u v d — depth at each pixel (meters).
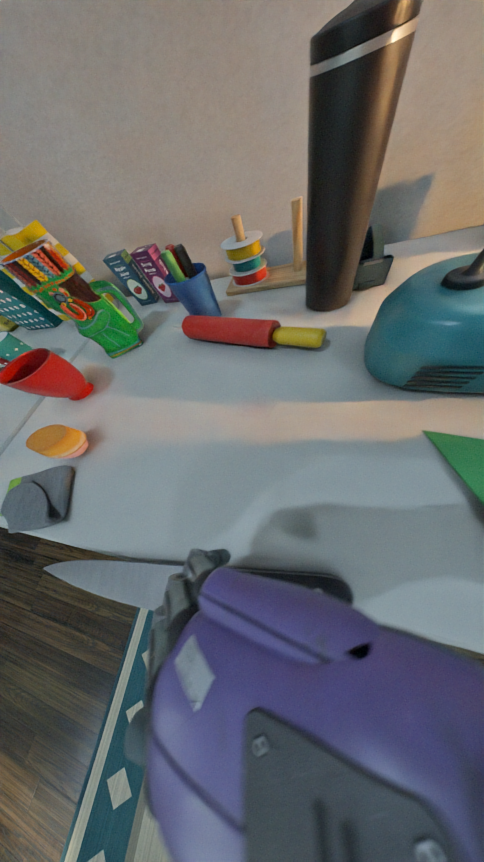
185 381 0.344
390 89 0.156
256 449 0.250
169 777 0.053
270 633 0.062
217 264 0.491
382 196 0.352
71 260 0.451
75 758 0.644
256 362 0.325
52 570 0.228
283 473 0.228
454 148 0.298
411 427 0.219
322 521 0.196
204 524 0.221
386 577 0.166
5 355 0.430
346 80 0.151
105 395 0.378
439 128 0.283
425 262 0.346
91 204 0.405
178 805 0.050
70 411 0.380
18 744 0.693
